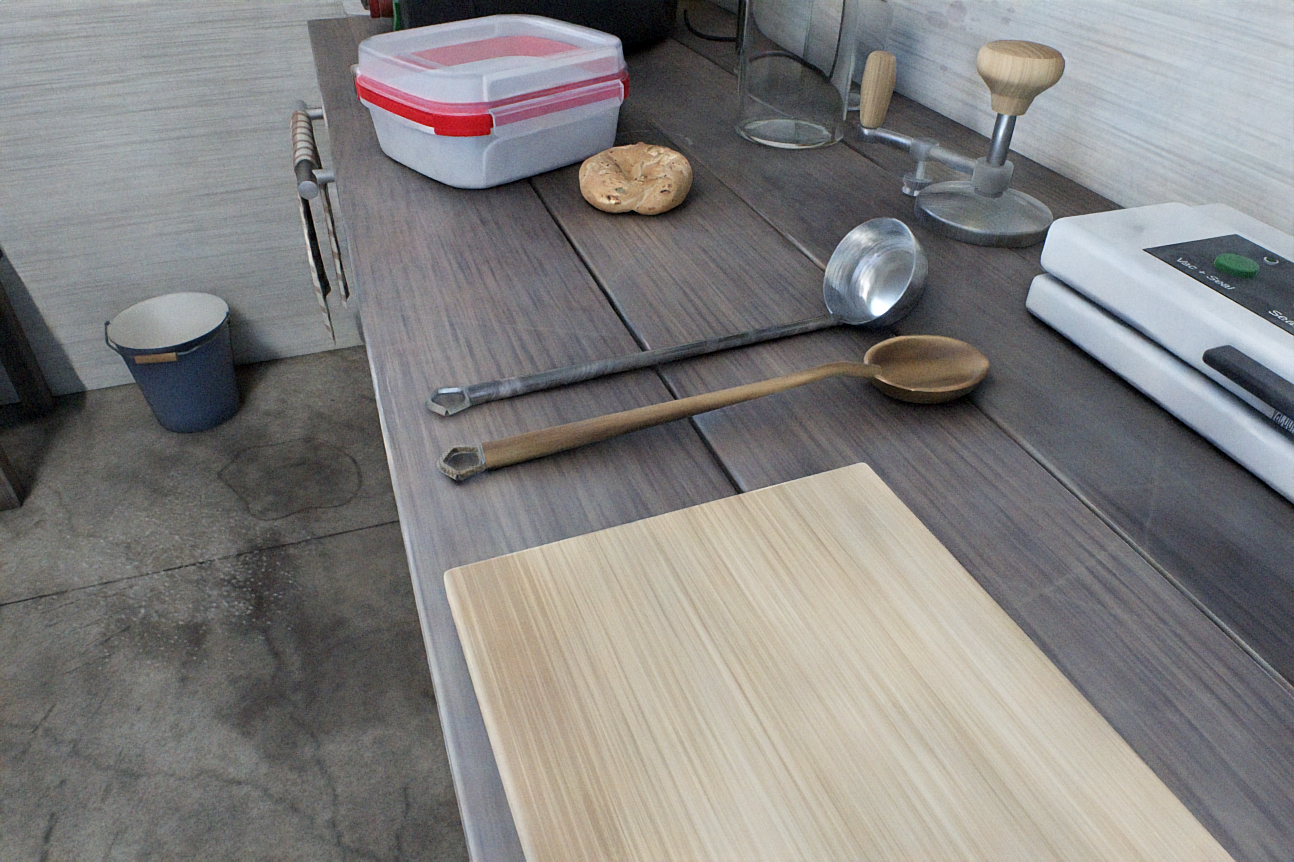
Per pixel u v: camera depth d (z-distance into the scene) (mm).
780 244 621
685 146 787
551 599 316
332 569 1577
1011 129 620
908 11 922
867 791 257
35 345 1914
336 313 2130
